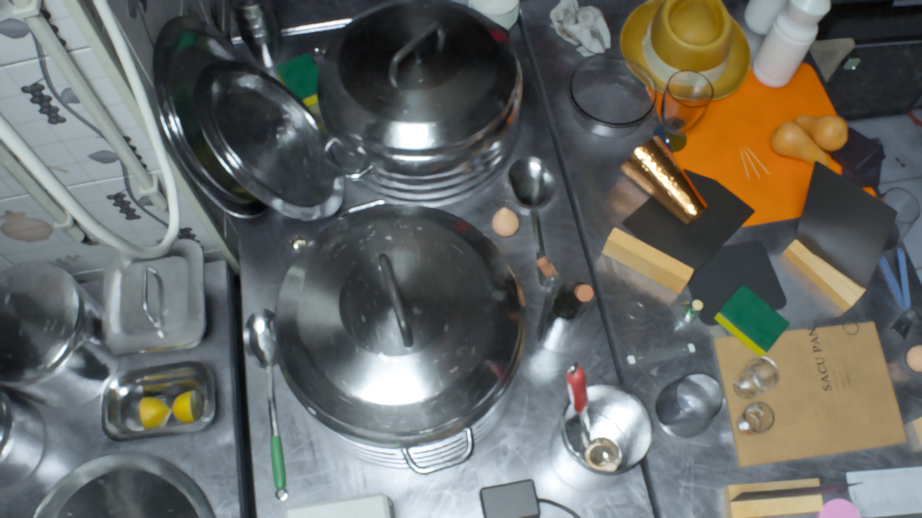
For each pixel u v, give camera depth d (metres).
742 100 1.358
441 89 1.114
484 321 0.920
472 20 1.186
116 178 1.036
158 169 1.040
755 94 1.366
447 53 1.145
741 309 1.132
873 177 1.214
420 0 1.214
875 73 2.026
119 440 0.996
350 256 0.956
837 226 1.089
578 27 1.371
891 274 1.191
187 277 1.076
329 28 1.437
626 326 1.157
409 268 0.945
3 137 0.428
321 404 0.892
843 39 1.785
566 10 1.428
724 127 1.329
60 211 1.049
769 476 1.049
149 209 1.126
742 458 1.057
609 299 1.178
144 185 1.021
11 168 0.921
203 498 0.997
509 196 1.263
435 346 0.899
